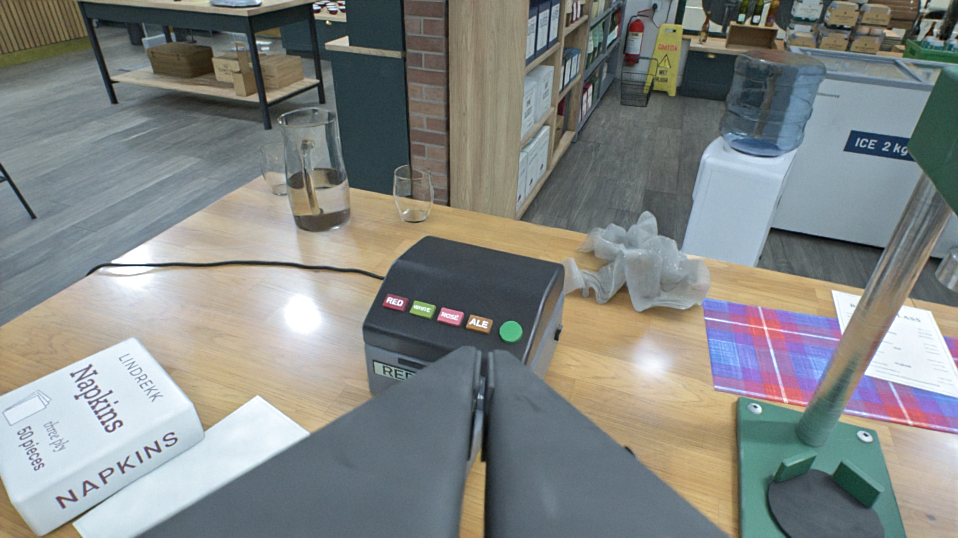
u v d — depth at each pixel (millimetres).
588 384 724
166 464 597
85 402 589
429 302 622
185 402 592
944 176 401
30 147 3774
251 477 62
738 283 932
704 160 2254
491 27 2377
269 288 881
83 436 550
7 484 503
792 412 671
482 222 1085
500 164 2703
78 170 3474
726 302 883
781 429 648
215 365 732
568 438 85
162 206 3098
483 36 2409
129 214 3009
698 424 672
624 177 3618
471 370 120
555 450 79
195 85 4399
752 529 540
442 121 2683
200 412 664
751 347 793
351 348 769
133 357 650
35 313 810
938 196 455
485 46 2429
